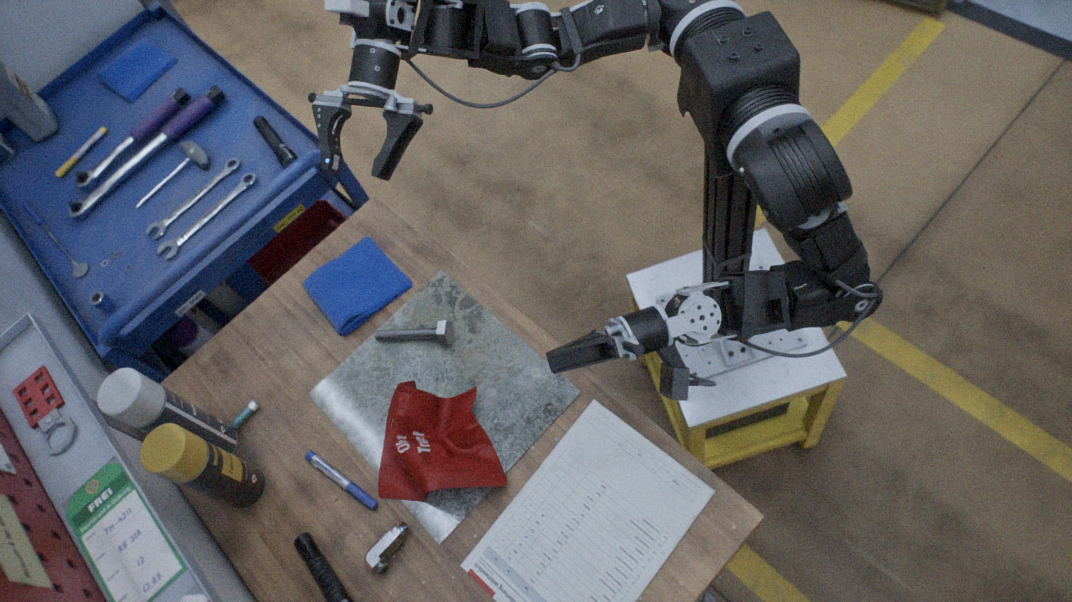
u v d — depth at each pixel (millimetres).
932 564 1664
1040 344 1845
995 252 1983
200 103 1580
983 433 1774
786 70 866
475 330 1199
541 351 1160
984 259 1980
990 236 2007
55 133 1689
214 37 3100
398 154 899
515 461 1081
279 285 1326
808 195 817
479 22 947
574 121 2496
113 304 1403
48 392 833
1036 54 2255
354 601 1018
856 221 2108
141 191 1540
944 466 1757
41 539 701
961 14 2384
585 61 1034
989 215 2036
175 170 1535
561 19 1029
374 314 1256
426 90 2706
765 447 1727
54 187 1602
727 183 1057
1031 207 2022
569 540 1013
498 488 1070
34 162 1656
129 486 761
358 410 1172
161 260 1437
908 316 1948
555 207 2341
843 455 1815
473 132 2564
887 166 2173
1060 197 2019
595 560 994
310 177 1424
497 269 2272
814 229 869
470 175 2474
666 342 932
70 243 1510
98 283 1442
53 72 1760
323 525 1096
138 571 715
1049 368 1813
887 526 1721
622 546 996
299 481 1138
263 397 1222
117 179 1545
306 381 1220
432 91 2698
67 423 808
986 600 1609
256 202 1276
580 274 2204
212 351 1286
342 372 1211
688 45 900
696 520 996
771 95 861
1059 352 1826
